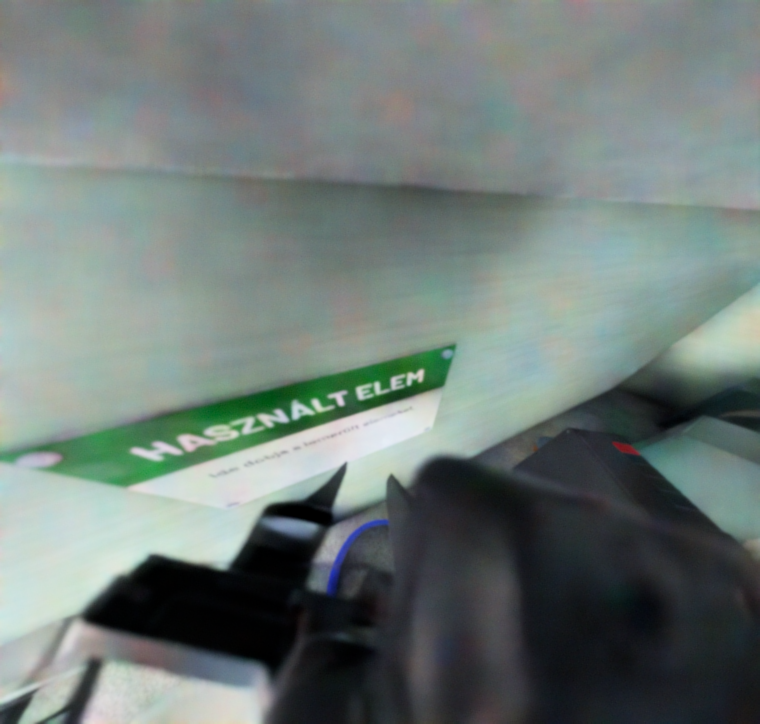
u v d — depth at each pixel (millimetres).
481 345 132
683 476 306
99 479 80
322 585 278
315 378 89
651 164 53
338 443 141
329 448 140
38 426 61
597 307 164
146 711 172
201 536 164
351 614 53
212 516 147
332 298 70
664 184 71
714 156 52
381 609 53
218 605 54
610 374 430
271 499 169
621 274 142
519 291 109
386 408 133
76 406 61
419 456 266
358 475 218
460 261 81
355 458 173
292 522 65
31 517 83
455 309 99
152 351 59
